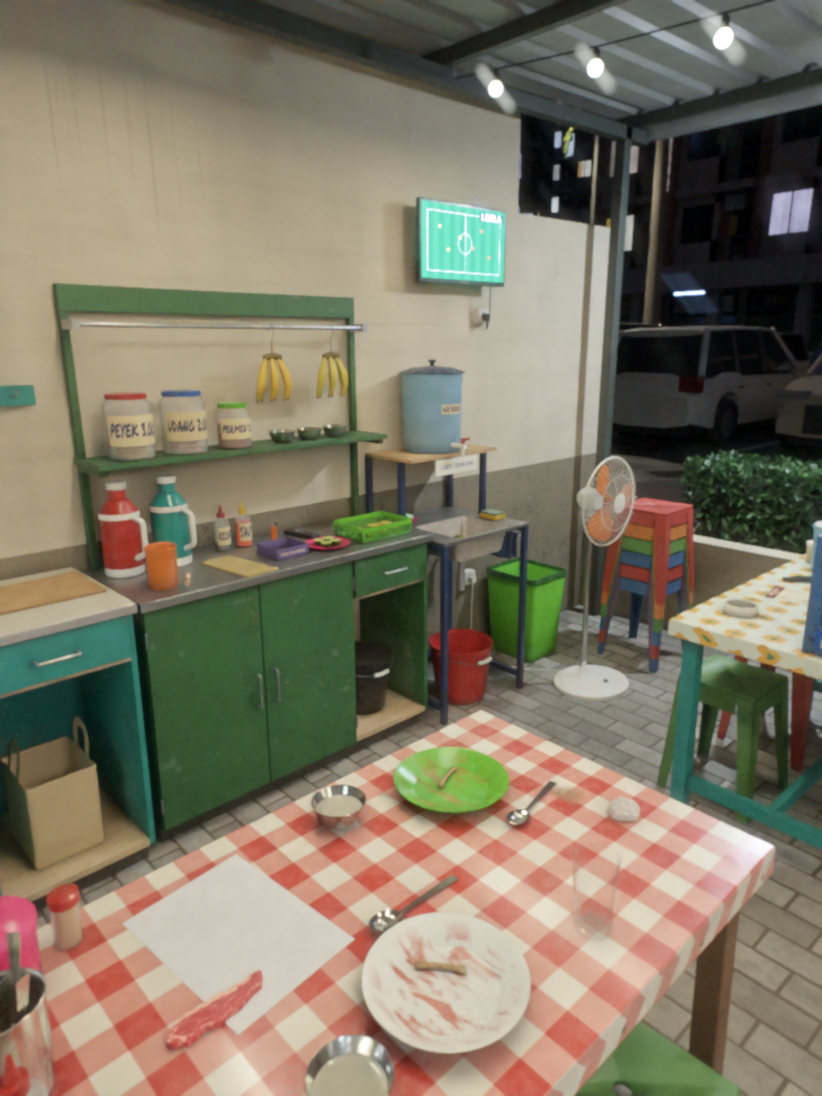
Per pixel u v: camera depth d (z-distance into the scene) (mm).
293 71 2776
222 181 2668
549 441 4232
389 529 2965
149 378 2618
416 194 3263
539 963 1106
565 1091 956
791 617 2454
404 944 1118
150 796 2382
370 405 3306
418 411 3242
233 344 2808
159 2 2428
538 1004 1040
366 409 3295
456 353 3606
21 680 2033
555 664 3891
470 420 3759
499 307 3749
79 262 2401
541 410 4131
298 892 1247
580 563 4679
